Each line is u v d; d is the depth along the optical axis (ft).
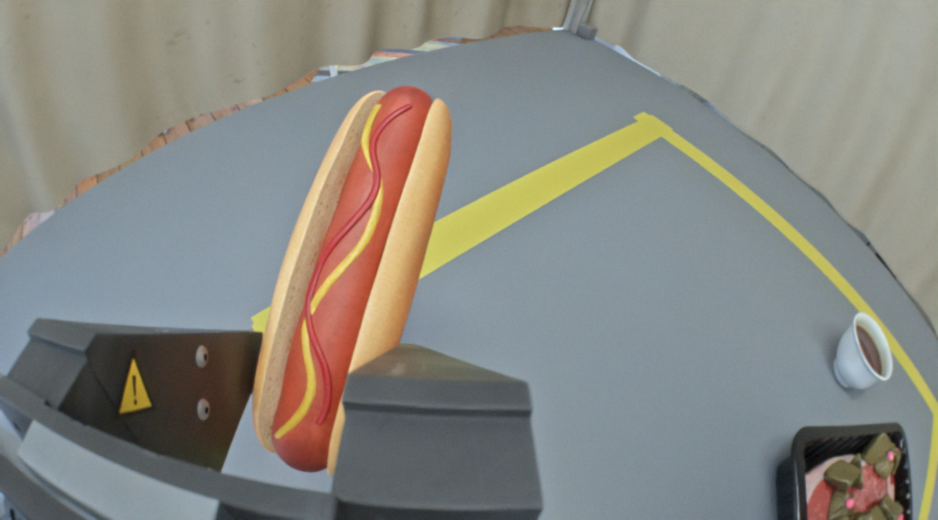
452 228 1.182
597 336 1.038
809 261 1.439
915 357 1.220
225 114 5.406
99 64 0.832
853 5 1.171
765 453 0.874
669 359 1.026
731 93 2.061
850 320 1.268
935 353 1.281
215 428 0.331
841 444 0.803
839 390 1.035
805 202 1.761
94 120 0.946
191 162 1.191
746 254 1.362
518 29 9.124
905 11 0.908
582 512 0.755
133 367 0.214
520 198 1.308
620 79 2.104
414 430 0.175
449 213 1.218
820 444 0.773
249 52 1.303
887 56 1.173
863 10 1.127
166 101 1.207
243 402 0.402
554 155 1.491
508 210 1.264
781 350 1.106
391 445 0.167
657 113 1.922
